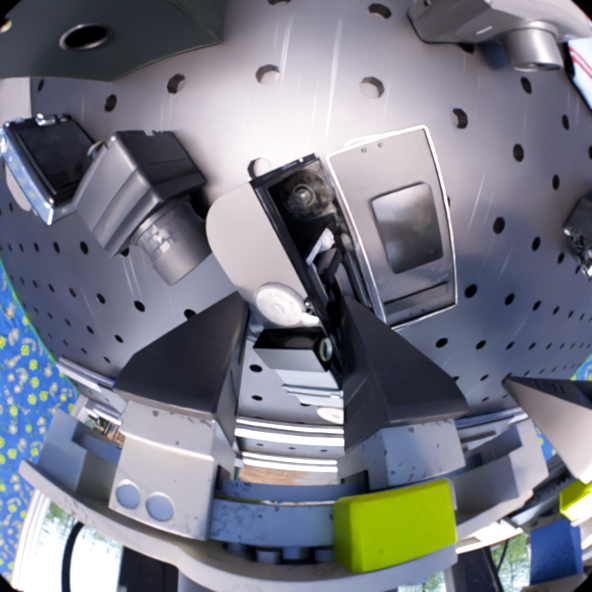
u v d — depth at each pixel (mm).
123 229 79
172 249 92
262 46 67
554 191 82
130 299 163
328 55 69
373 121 88
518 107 60
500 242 114
